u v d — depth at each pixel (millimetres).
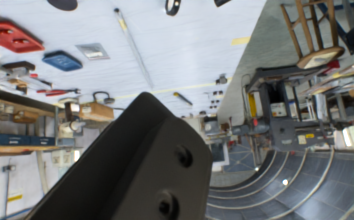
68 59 687
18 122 3230
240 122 10151
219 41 718
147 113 50
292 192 10949
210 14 564
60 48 651
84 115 1291
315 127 2983
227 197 14983
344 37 1326
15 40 573
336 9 1478
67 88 1013
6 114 2951
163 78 1025
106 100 1243
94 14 514
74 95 1132
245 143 19340
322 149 11142
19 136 2708
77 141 5055
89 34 595
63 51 670
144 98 52
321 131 2977
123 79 979
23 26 532
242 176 18960
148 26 589
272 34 2022
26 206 3416
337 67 2869
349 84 1277
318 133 2911
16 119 3177
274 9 1636
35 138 2965
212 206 12319
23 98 3117
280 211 9980
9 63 707
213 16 574
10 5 461
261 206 11560
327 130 2915
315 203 8866
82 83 969
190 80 1099
